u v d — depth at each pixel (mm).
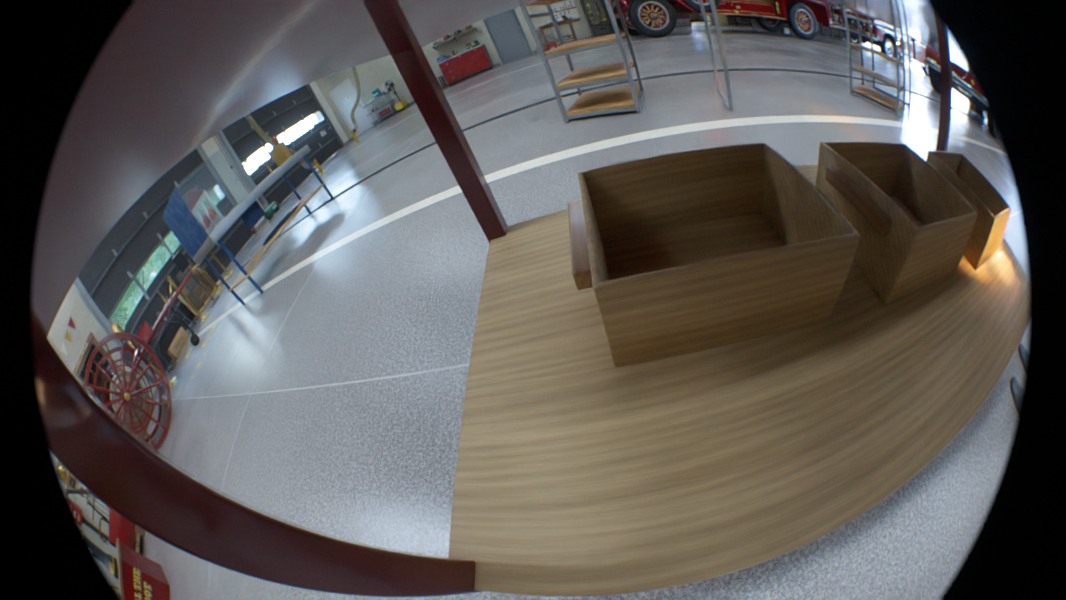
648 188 488
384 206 1928
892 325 255
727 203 485
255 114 5389
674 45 3432
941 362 166
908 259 209
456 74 7904
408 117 5793
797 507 212
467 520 342
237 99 98
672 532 261
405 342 954
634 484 312
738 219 495
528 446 388
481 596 428
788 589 248
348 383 928
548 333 496
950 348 160
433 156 2314
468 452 408
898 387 208
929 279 223
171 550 566
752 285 295
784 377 312
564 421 394
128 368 2127
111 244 1773
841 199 344
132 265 2368
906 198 315
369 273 1359
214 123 97
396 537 550
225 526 85
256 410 1043
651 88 1901
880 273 280
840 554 230
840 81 1407
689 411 342
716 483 276
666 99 1653
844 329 301
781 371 319
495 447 401
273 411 989
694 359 382
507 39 7559
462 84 7027
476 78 6962
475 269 1066
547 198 1214
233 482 802
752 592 280
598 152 1358
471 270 1070
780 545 196
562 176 1300
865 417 221
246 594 442
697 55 2597
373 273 1341
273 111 6025
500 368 484
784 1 3075
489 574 287
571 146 1500
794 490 226
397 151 3193
